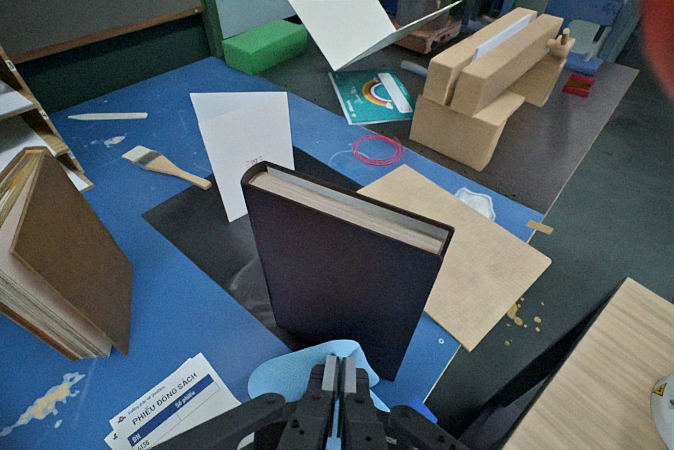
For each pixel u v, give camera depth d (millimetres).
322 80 887
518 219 591
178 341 432
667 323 549
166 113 762
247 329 446
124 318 432
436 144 697
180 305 464
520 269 518
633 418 457
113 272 433
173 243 529
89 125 723
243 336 440
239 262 510
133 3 750
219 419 130
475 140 637
